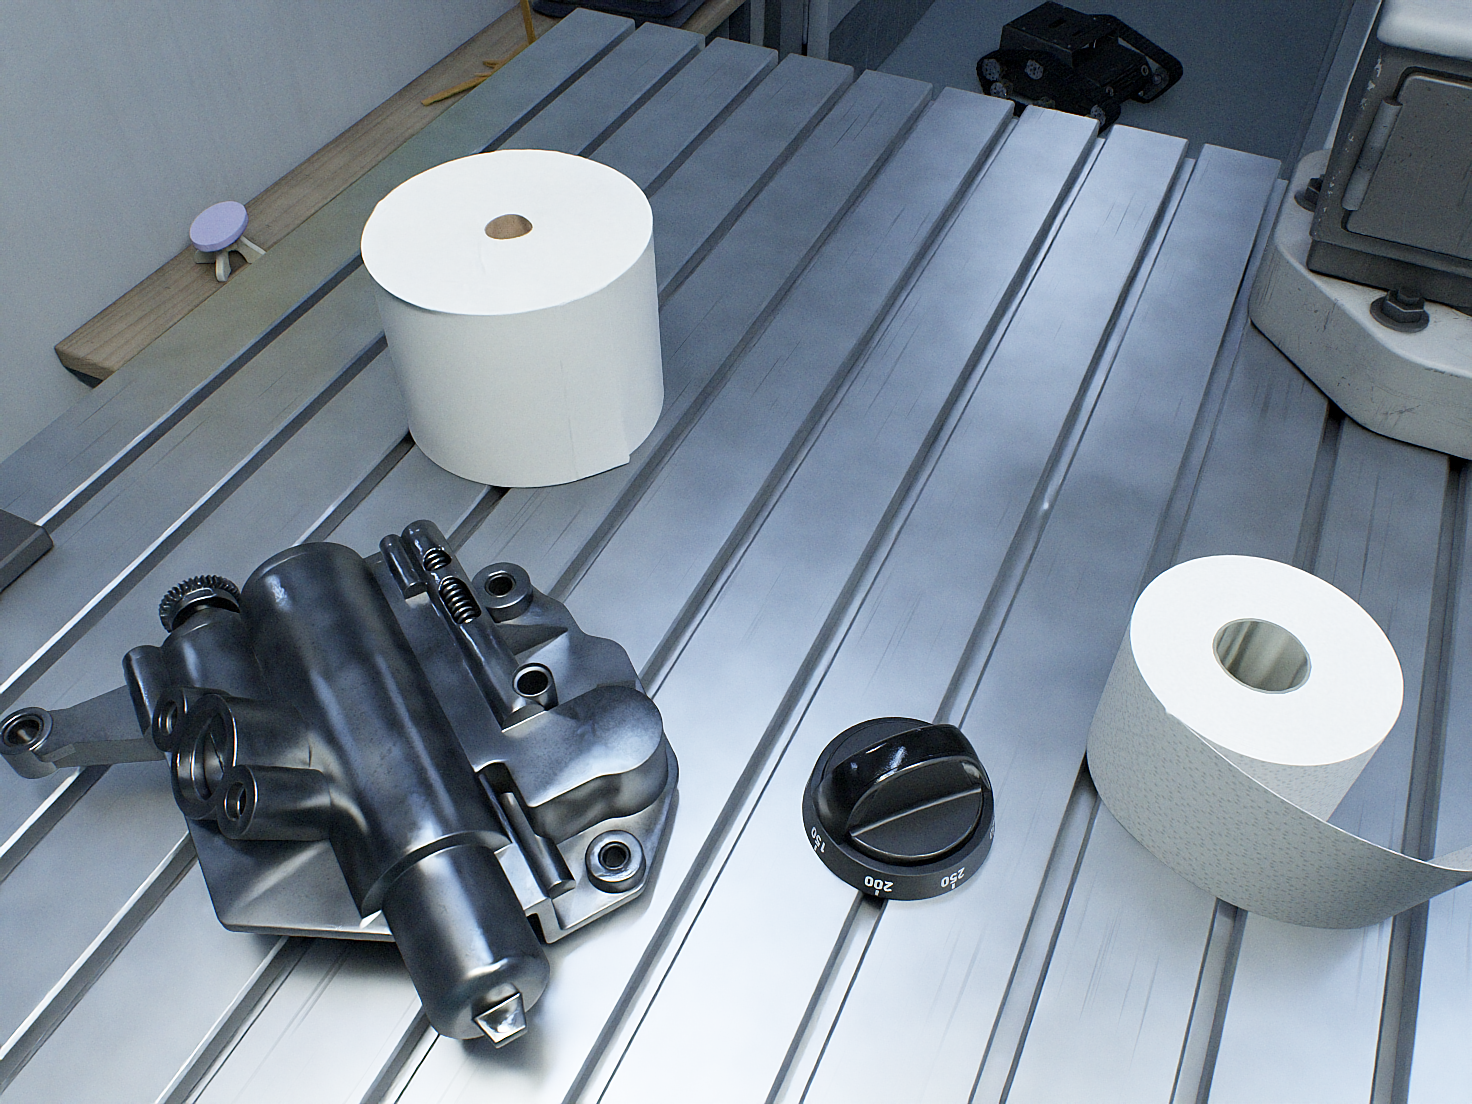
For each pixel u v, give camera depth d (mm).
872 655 493
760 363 618
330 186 1627
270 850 395
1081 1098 377
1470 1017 393
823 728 470
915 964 407
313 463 570
